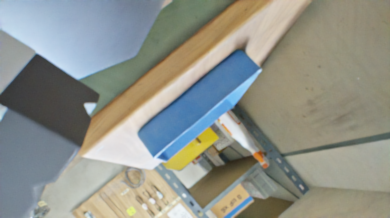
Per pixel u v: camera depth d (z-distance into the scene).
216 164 3.506
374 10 0.488
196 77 0.421
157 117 0.438
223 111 0.715
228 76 0.439
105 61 0.252
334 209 0.989
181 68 0.362
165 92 0.371
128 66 0.370
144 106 0.361
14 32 0.157
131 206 4.013
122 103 0.357
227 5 0.379
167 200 4.048
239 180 1.332
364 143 0.777
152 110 0.402
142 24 0.244
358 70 0.611
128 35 0.243
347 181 1.015
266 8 0.374
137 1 0.212
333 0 0.540
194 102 0.438
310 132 0.980
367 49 0.556
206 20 0.377
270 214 1.829
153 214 4.031
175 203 4.056
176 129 0.436
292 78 0.836
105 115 0.355
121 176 4.006
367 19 0.511
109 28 0.215
